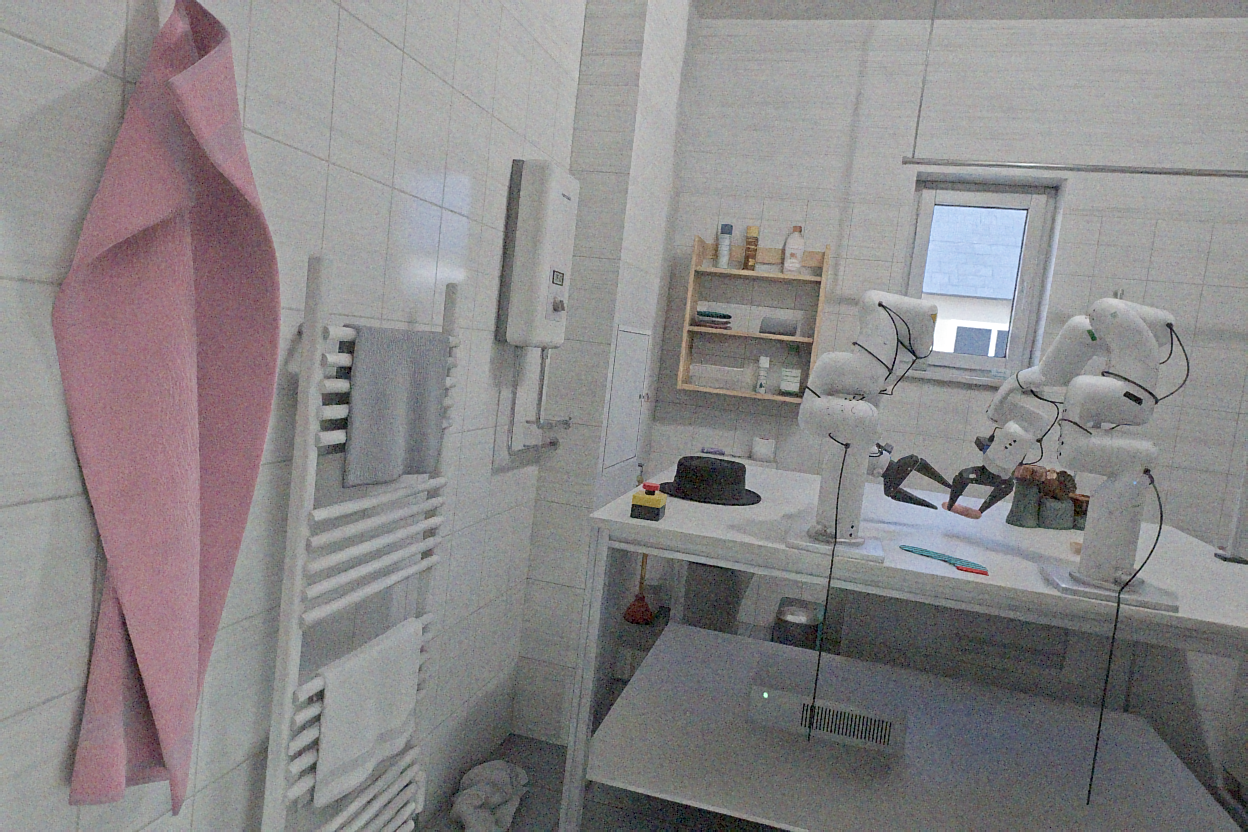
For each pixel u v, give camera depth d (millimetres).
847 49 3719
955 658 3025
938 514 2453
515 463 2368
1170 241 3427
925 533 2130
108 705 1028
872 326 1847
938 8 3506
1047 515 2408
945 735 2421
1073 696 2929
